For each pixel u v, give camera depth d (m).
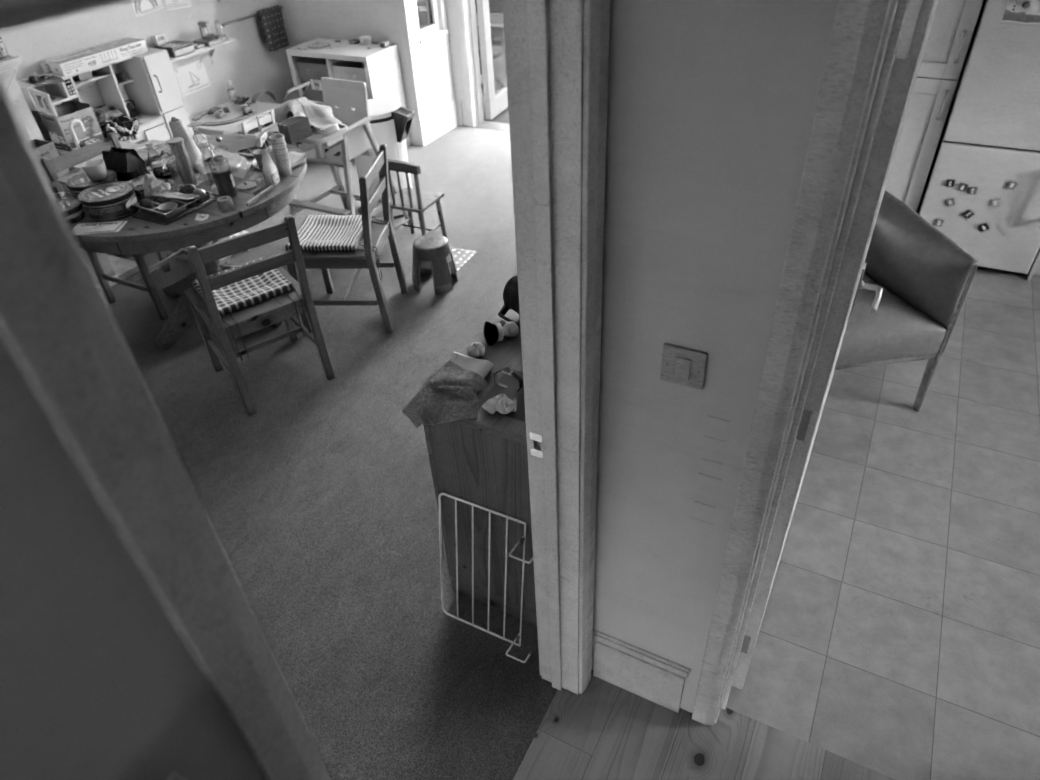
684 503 1.607
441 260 3.943
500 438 1.877
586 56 1.043
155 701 0.614
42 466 0.470
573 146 1.128
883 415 3.067
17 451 0.453
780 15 0.977
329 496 2.839
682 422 1.473
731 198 1.156
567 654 2.042
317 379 3.451
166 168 3.596
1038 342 3.424
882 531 2.580
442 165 5.553
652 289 1.323
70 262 0.439
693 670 1.964
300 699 2.179
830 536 2.573
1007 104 3.447
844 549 2.525
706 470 1.519
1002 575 2.412
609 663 2.111
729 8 1.001
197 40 5.157
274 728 0.753
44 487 0.475
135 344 3.764
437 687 2.189
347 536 2.674
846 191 1.067
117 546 0.539
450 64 5.975
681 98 1.102
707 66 1.058
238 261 4.448
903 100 1.077
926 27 1.013
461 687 2.186
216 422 3.231
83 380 0.462
